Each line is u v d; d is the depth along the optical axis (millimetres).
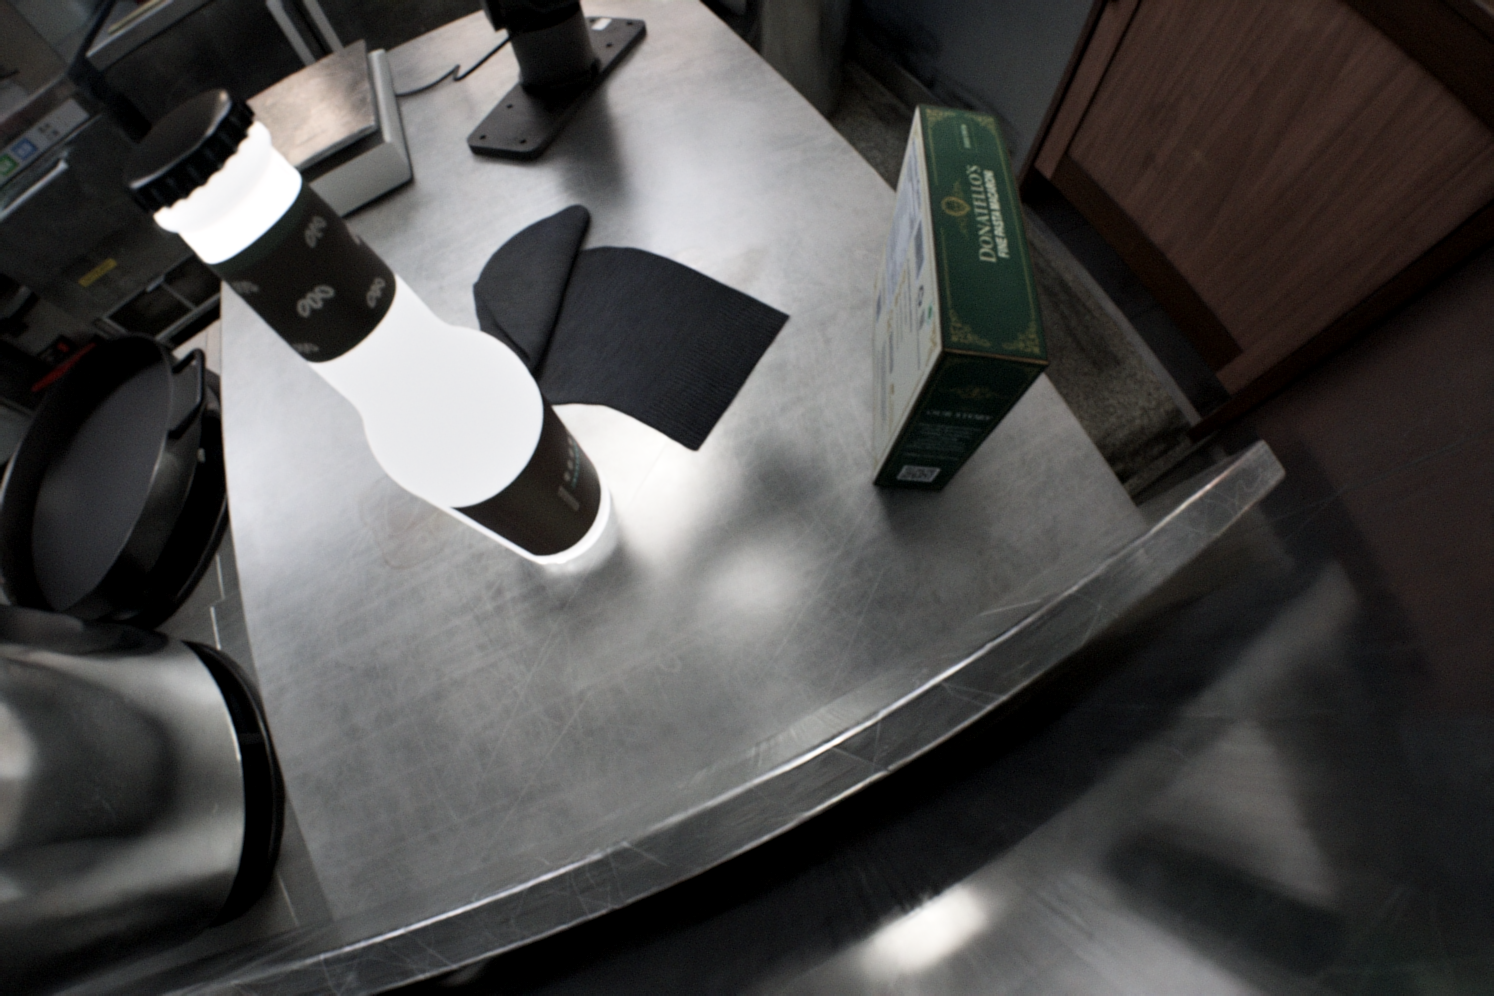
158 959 297
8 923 138
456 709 258
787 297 334
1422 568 92
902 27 1351
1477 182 440
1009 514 288
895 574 279
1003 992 69
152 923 222
